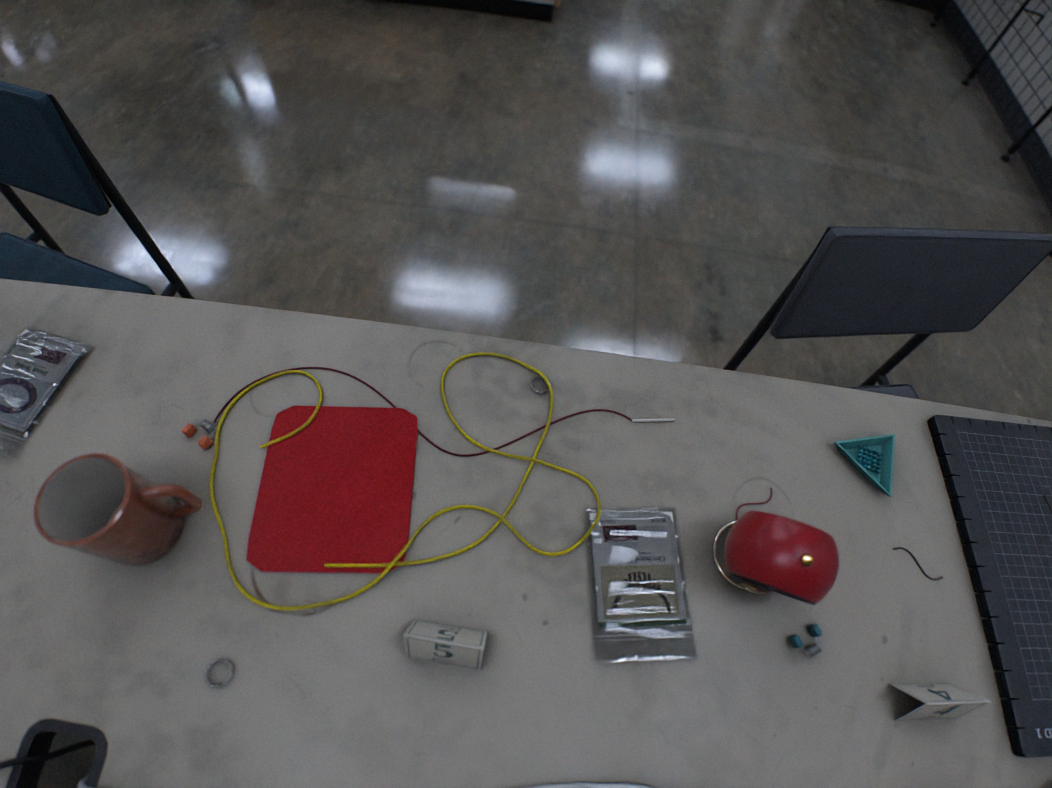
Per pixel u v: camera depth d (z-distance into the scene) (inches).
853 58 95.62
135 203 64.14
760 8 100.55
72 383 21.95
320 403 22.36
